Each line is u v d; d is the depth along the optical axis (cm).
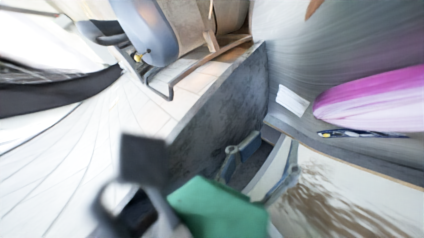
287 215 18.1
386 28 11.1
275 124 30.1
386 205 18.3
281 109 27.3
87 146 93.0
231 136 21.3
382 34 11.2
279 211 18.7
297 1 11.8
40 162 94.3
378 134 16.0
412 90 9.8
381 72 12.4
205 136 15.6
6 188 81.0
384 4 10.6
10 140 148.0
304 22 12.1
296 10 12.0
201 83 83.0
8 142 144.0
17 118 237.1
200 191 8.1
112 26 59.2
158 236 5.2
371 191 18.6
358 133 16.9
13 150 124.9
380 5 10.7
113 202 47.3
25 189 74.9
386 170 18.3
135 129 77.4
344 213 17.2
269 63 19.8
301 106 19.7
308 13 11.4
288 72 17.5
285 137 28.4
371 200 18.1
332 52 12.4
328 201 18.2
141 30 37.5
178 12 39.7
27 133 157.3
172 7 38.3
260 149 39.7
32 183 77.2
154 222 17.0
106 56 383.8
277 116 30.6
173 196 7.9
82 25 55.9
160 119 73.4
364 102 11.0
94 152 82.3
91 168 69.5
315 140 22.6
